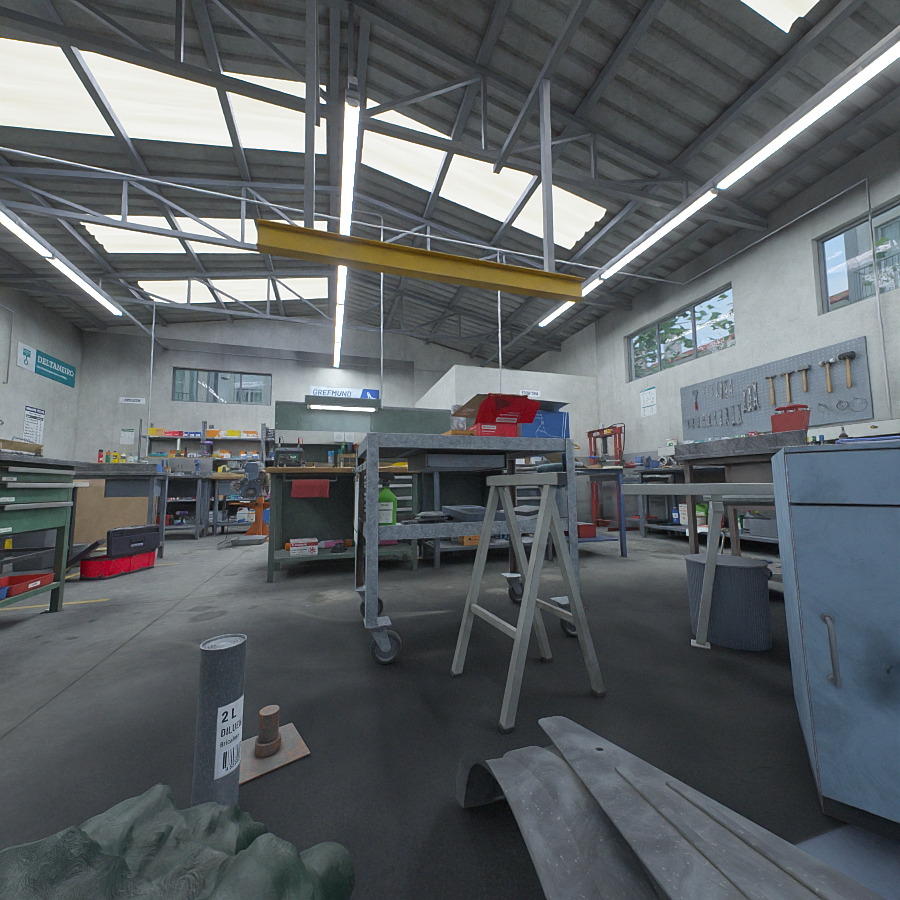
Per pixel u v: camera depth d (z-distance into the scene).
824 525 0.837
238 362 8.132
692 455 2.679
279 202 5.240
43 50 3.232
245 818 0.702
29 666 1.607
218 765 0.824
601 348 6.975
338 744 1.074
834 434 3.636
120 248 5.530
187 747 1.078
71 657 1.680
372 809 0.860
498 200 4.920
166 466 5.760
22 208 3.990
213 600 2.478
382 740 1.087
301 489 2.988
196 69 2.715
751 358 4.517
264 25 3.287
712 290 4.990
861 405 3.588
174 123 3.942
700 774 0.957
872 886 0.705
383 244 2.226
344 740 1.090
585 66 3.400
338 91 3.822
